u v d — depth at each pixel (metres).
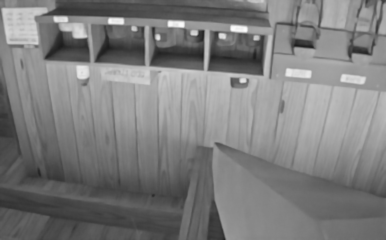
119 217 2.033
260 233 0.073
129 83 1.989
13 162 2.576
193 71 1.658
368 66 1.760
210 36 1.667
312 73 1.818
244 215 0.084
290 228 0.059
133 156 2.228
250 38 1.676
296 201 0.058
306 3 1.672
